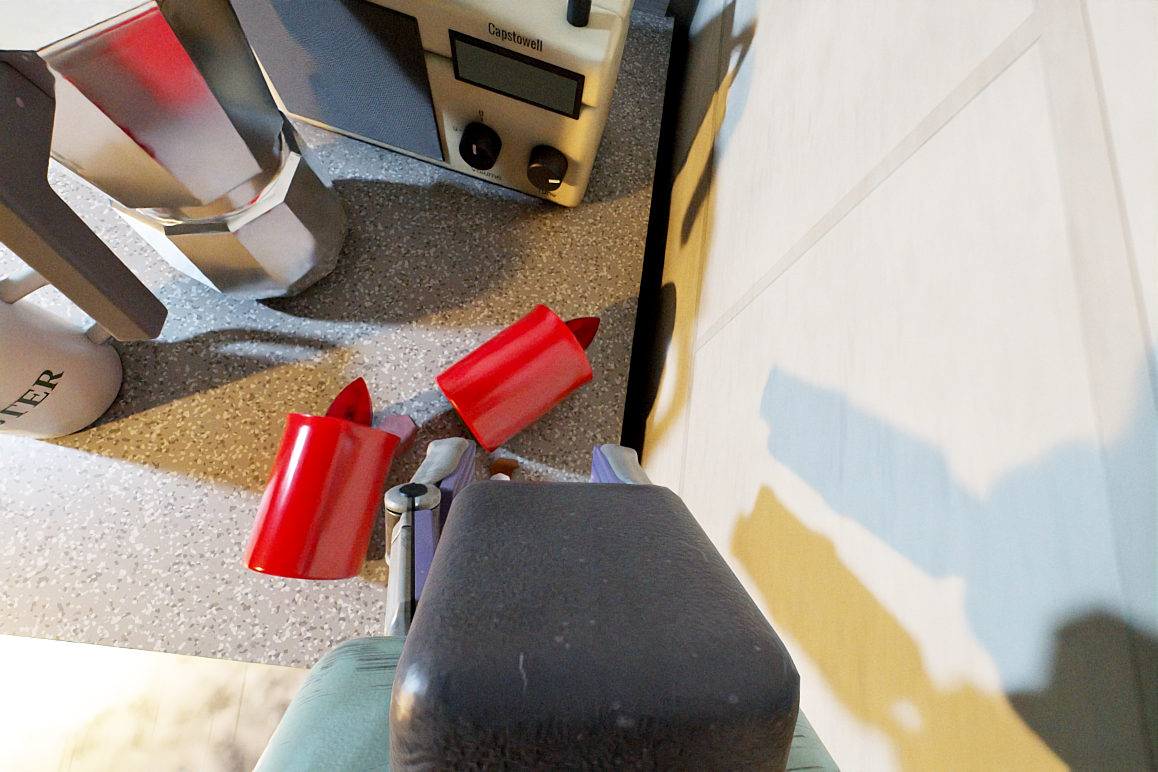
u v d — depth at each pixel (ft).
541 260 1.262
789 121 0.683
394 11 0.870
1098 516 0.238
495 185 1.297
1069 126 0.286
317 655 0.964
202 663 1.331
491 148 1.079
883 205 0.444
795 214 0.614
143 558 0.960
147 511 0.982
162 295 1.093
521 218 1.284
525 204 1.297
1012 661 0.265
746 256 0.752
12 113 0.505
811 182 0.588
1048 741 0.241
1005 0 0.349
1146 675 0.210
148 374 1.047
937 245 0.371
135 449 1.007
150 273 1.101
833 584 0.419
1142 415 0.227
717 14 1.245
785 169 0.668
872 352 0.423
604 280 1.276
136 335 0.671
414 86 1.015
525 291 1.233
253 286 1.015
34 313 0.858
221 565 0.978
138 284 0.659
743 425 0.654
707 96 1.192
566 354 0.988
